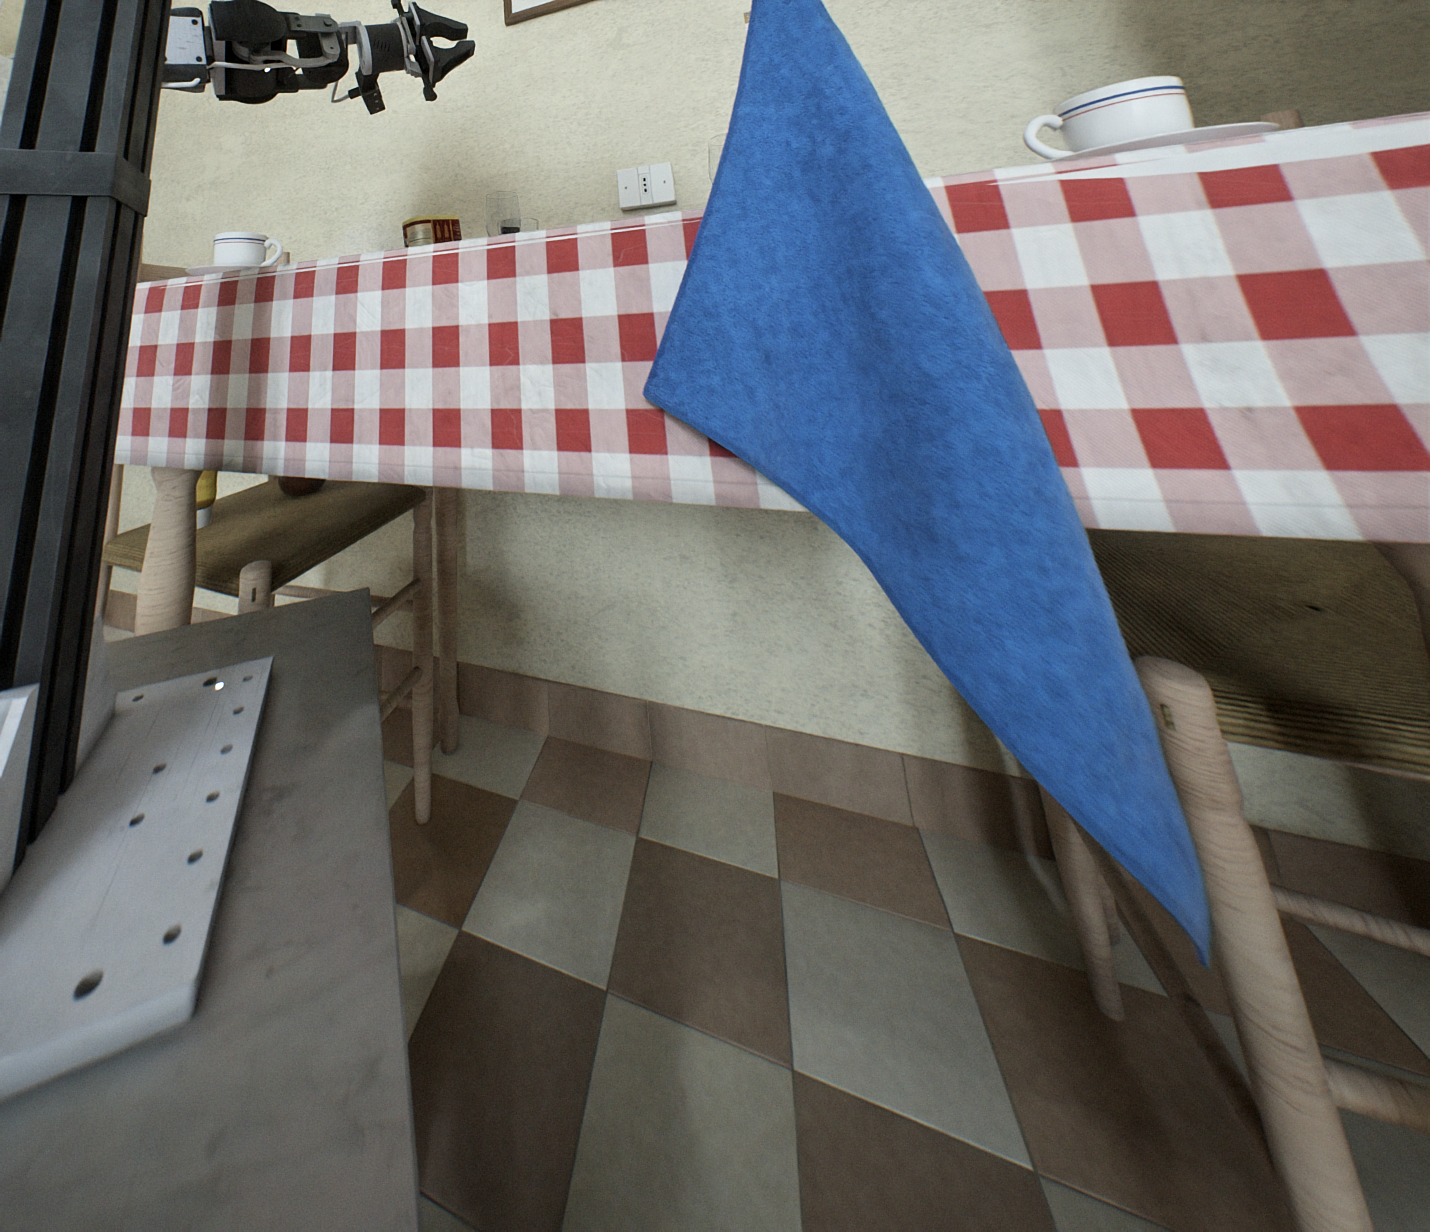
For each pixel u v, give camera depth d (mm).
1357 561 504
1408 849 615
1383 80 743
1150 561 531
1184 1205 441
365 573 1206
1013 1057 533
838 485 279
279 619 471
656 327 339
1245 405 233
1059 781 193
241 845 261
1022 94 903
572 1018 583
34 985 199
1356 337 224
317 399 434
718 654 913
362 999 198
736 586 923
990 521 221
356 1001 197
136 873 239
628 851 763
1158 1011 560
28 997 195
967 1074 523
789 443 287
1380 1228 425
